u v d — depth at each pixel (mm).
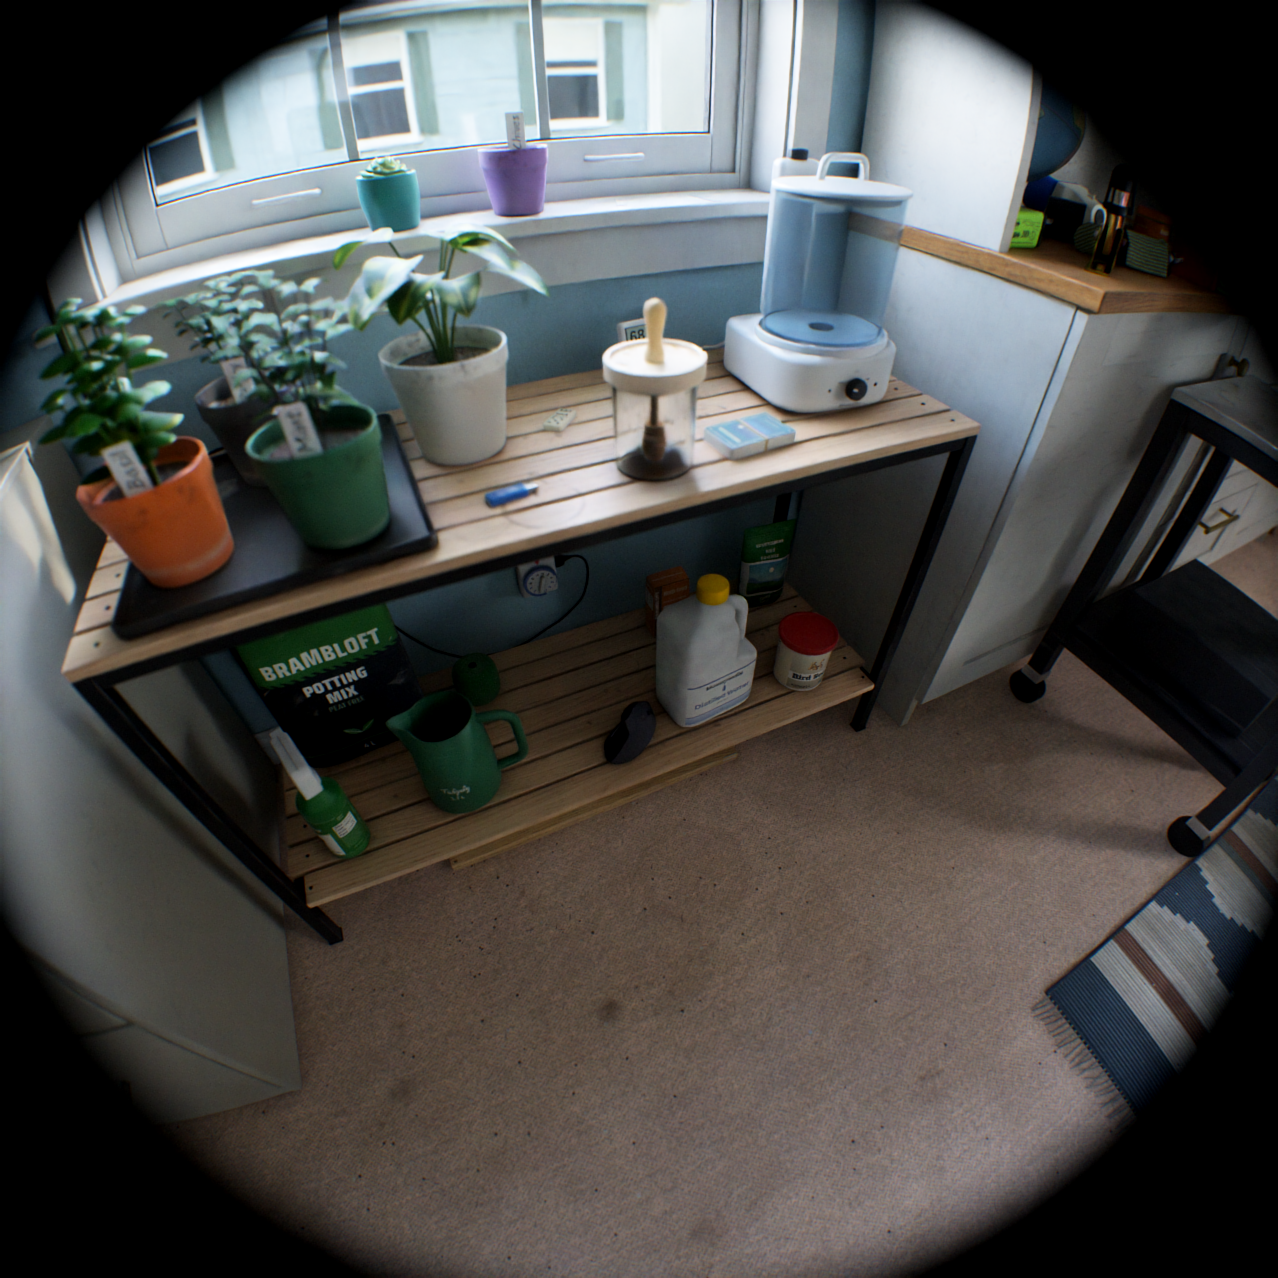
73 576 602
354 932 893
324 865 830
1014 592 977
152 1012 495
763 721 1000
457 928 900
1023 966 833
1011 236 670
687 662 877
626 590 1223
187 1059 554
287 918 905
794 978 842
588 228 722
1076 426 747
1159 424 786
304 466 466
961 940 868
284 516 589
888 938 877
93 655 456
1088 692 1208
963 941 867
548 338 838
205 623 481
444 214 748
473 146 721
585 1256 608
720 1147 694
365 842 840
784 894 932
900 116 721
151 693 717
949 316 779
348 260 638
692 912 916
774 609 1198
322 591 507
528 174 667
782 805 1044
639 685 1060
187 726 793
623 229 768
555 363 866
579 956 871
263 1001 728
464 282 530
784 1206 643
